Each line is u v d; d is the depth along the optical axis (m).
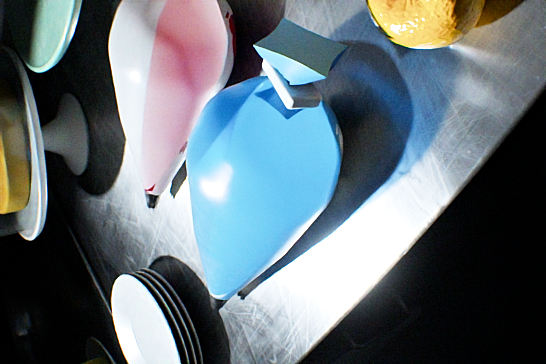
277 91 0.299
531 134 0.586
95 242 0.759
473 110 0.285
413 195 0.328
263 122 0.366
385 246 0.352
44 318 0.998
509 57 0.262
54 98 0.787
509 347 1.226
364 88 0.341
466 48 0.280
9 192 0.611
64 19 0.452
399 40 0.264
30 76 0.849
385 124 0.334
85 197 0.754
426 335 1.424
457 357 1.354
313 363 0.885
